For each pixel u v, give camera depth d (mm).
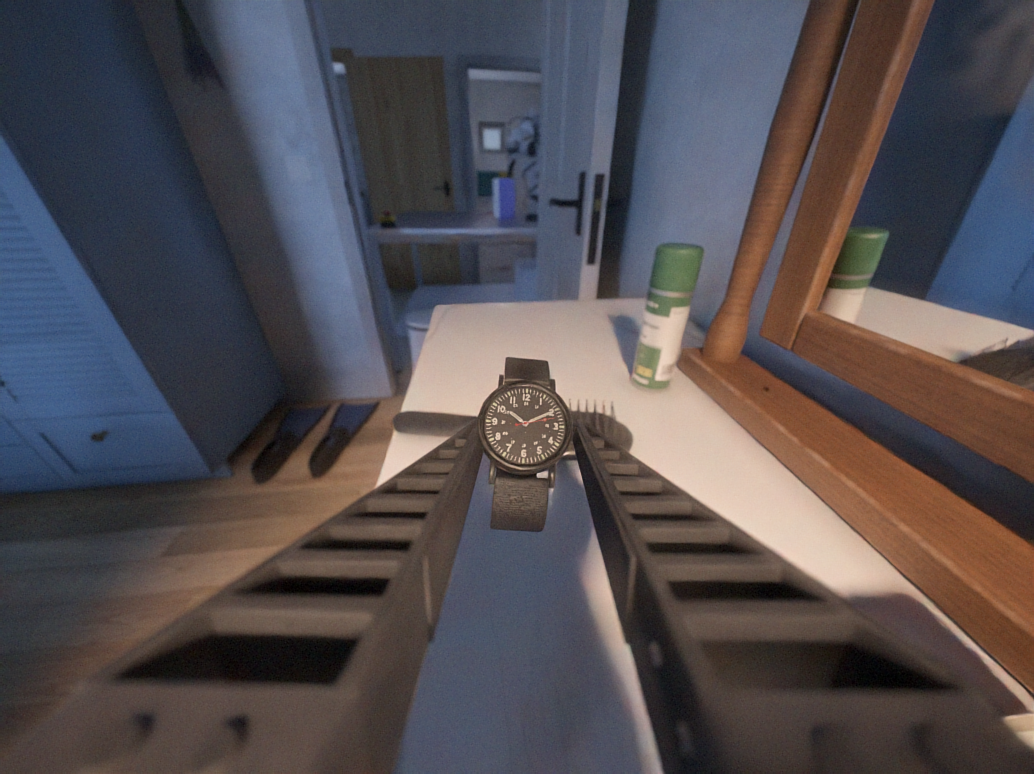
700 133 582
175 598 966
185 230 1219
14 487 1195
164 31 1107
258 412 1558
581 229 794
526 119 2422
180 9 1037
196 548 1100
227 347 1391
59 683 794
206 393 1274
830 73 272
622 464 100
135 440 1175
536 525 123
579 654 176
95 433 1109
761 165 321
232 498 1278
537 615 192
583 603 198
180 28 1058
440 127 3040
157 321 1095
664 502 79
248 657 51
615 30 597
